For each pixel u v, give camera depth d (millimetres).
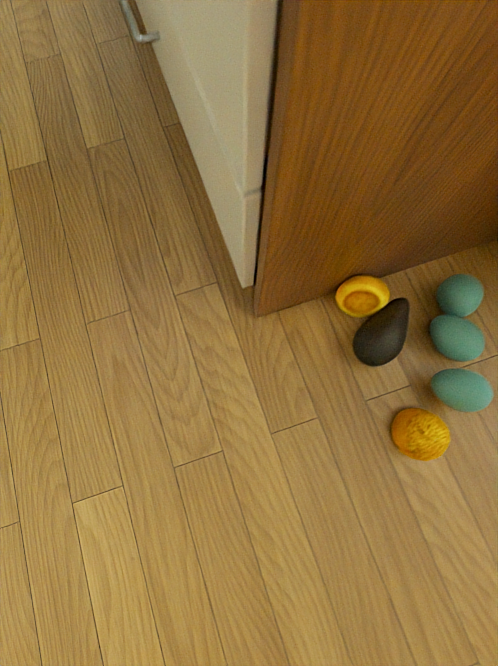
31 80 671
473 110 238
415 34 170
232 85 210
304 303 538
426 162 280
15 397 509
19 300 550
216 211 463
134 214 586
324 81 178
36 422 499
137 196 596
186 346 524
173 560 449
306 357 515
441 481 466
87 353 524
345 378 506
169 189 598
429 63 189
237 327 530
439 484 465
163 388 508
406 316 476
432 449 446
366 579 438
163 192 597
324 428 488
